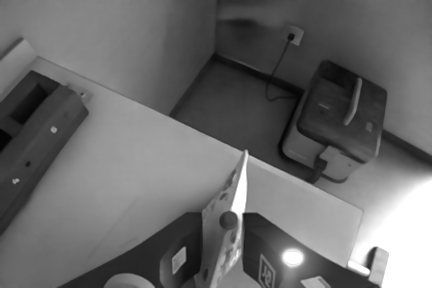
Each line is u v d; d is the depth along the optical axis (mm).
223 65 1399
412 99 972
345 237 310
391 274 973
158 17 743
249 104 1299
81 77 399
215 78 1359
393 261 997
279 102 1312
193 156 349
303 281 77
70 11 451
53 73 402
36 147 294
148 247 101
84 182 327
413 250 1017
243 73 1381
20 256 282
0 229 283
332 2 826
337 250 303
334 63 947
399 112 1067
